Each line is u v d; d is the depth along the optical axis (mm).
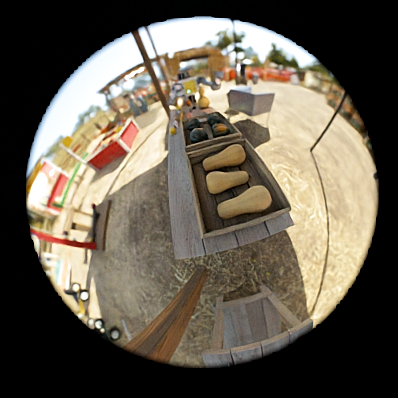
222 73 738
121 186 1678
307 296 452
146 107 3963
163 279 871
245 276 766
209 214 417
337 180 892
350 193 720
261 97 1150
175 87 778
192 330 537
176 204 482
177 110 1074
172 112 1140
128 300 748
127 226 1253
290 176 1128
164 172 1576
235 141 472
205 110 958
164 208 1273
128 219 1304
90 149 4524
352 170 828
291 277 634
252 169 478
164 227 1153
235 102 1512
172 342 117
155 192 1424
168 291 800
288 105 2222
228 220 391
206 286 786
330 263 514
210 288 770
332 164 1026
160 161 1734
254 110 1341
